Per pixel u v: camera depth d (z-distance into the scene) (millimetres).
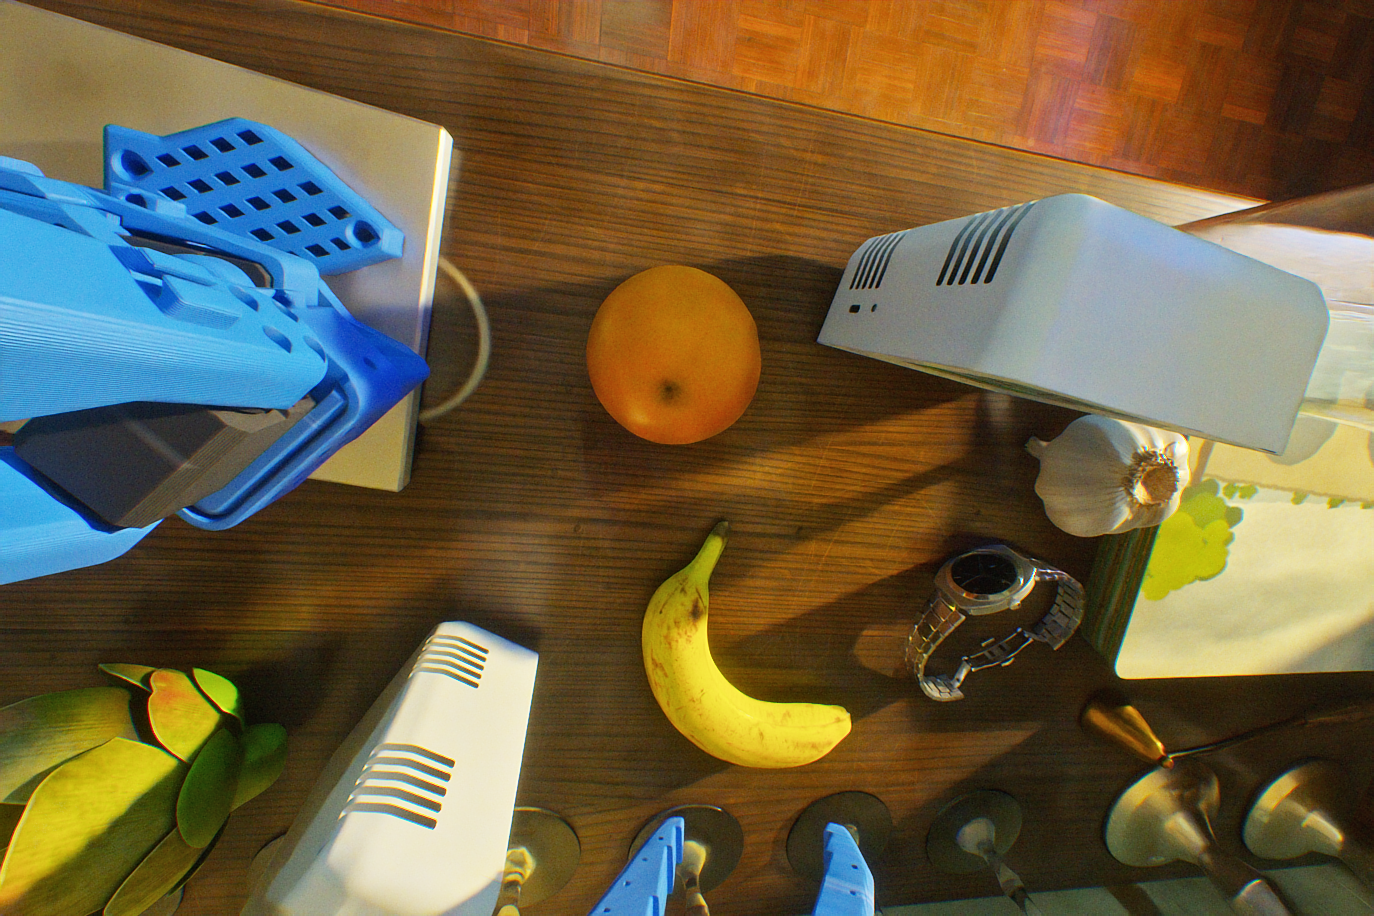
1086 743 365
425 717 198
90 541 101
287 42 200
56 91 182
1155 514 231
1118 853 389
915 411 281
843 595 302
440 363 236
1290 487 298
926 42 986
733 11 922
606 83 220
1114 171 268
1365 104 1167
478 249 228
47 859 168
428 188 207
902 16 969
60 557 98
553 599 273
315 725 269
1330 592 325
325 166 199
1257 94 1120
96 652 243
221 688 233
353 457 227
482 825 176
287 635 255
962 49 1000
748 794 327
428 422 242
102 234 138
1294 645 331
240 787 229
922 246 190
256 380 95
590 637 282
